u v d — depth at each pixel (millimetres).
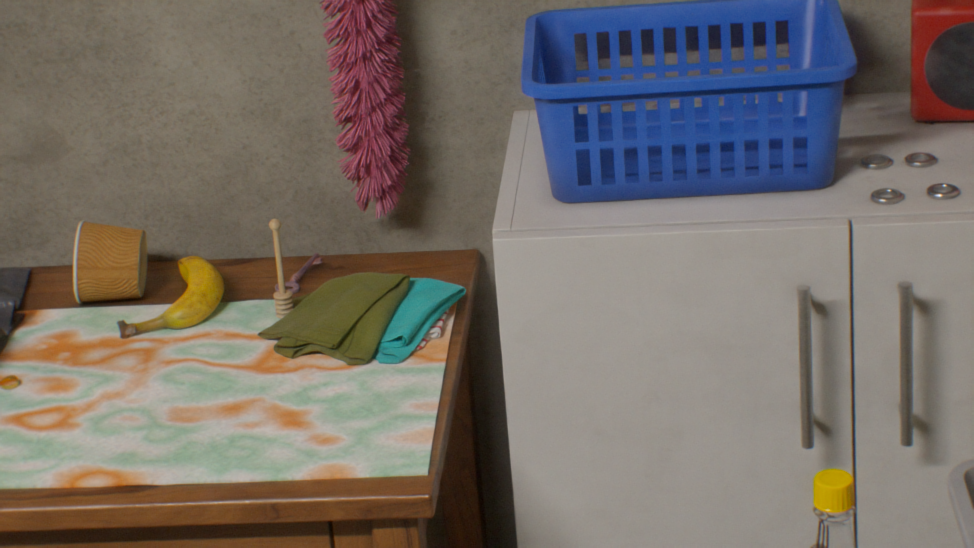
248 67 2448
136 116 2482
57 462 2121
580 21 2329
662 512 2238
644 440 2207
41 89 2478
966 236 2092
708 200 2173
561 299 2151
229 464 2090
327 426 2140
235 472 2075
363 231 2518
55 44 2455
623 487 2230
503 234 2140
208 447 2122
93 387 2253
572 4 2390
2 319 2376
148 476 2078
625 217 2150
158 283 2488
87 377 2279
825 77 2102
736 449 2203
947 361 2146
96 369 2296
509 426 2212
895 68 2392
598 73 2345
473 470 2555
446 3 2401
